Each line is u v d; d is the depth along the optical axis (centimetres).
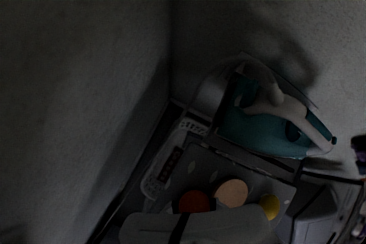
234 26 22.9
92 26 11.2
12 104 6.5
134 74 27.0
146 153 109.2
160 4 20.9
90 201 35.2
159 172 105.3
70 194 20.6
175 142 109.9
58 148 13.9
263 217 10.9
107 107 22.8
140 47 23.4
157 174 105.0
